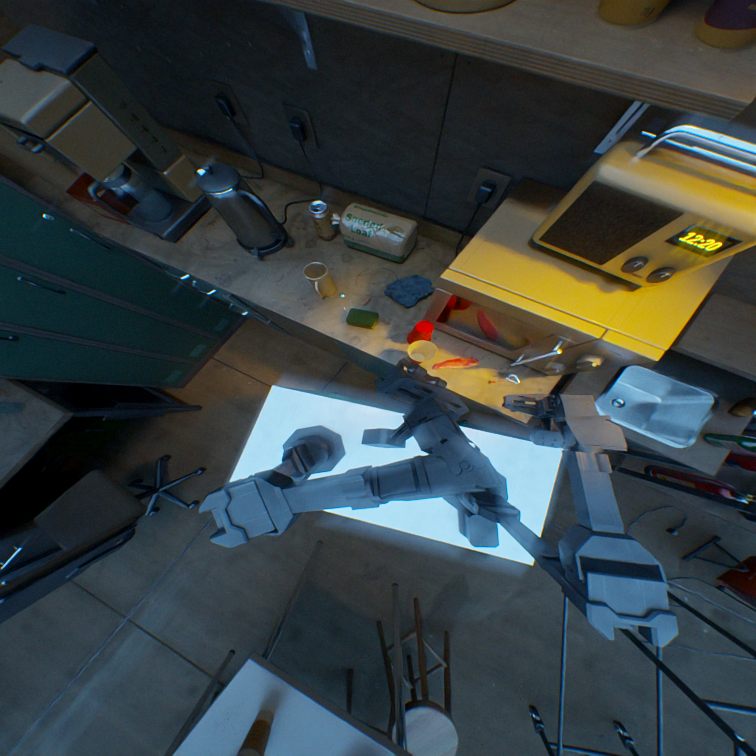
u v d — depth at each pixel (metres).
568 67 0.241
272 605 1.420
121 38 0.580
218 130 0.722
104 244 0.863
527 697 1.280
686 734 1.219
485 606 1.359
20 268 0.746
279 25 0.425
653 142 0.259
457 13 0.252
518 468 0.679
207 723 0.727
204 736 0.722
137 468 1.599
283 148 0.679
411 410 0.255
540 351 0.532
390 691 1.048
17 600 0.754
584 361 0.458
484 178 0.510
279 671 0.752
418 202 0.650
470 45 0.255
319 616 1.397
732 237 0.277
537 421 1.413
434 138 0.486
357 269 0.737
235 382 1.659
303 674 1.355
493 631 1.337
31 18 0.639
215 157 0.824
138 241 0.799
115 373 1.207
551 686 1.282
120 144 0.560
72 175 0.810
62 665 1.431
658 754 1.053
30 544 1.270
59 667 1.430
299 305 0.728
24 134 0.505
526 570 1.376
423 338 0.616
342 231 0.670
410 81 0.419
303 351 1.668
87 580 1.502
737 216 0.262
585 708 1.259
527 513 0.659
